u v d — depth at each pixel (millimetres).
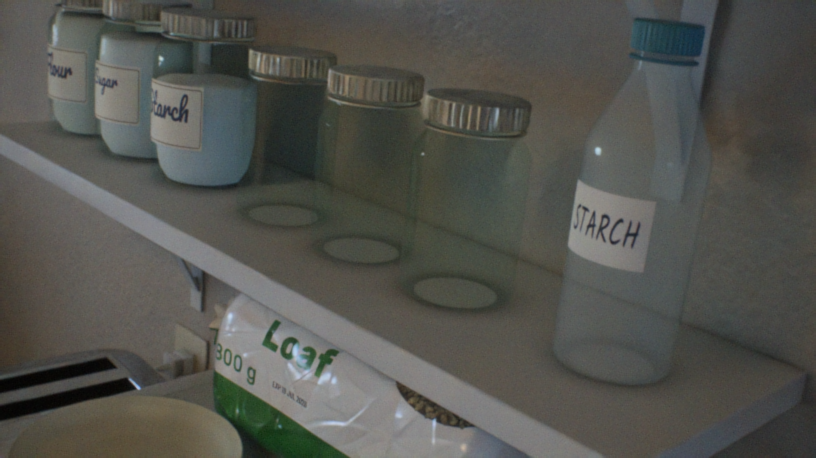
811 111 559
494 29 729
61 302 1407
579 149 686
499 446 590
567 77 685
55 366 1017
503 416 499
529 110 602
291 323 709
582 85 677
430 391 537
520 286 676
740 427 524
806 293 577
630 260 508
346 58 860
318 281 645
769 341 598
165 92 807
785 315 588
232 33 801
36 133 979
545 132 706
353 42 850
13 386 990
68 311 1392
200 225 737
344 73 654
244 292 665
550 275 705
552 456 477
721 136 604
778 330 593
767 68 576
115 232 1245
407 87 657
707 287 625
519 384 521
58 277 1402
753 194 593
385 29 818
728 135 600
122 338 1272
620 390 527
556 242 713
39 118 1377
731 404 523
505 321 609
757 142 587
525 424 488
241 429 744
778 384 555
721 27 594
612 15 651
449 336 576
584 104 678
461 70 760
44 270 1438
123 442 727
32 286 1482
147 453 716
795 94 565
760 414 540
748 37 582
